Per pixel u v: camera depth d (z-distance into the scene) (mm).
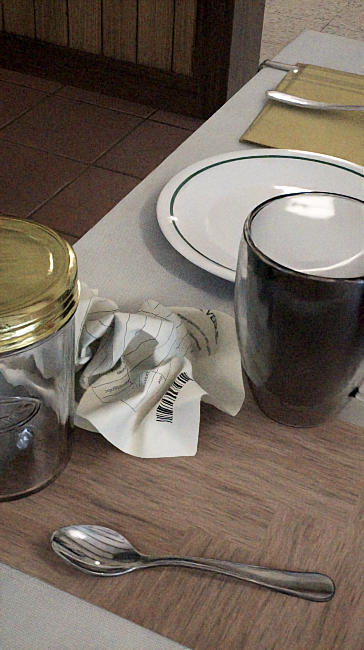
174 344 515
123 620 420
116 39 2499
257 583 432
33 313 390
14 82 2639
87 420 506
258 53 2568
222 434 514
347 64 941
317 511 474
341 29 3096
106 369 506
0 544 448
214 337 554
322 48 971
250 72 2555
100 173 2253
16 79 2655
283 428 521
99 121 2473
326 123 827
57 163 2280
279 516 470
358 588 438
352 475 495
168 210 669
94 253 650
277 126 817
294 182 729
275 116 833
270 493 482
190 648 410
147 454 493
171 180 701
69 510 467
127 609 423
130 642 411
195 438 495
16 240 432
